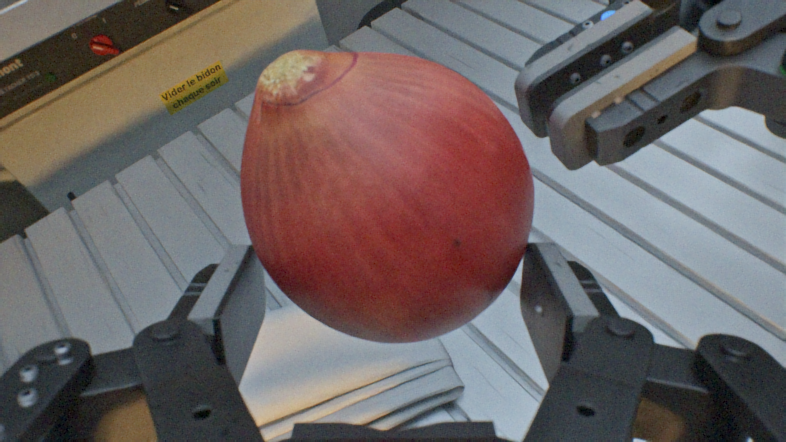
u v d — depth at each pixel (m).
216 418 0.078
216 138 0.716
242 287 0.129
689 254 0.507
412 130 0.111
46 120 0.920
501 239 0.120
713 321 0.465
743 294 0.476
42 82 0.904
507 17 0.780
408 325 0.123
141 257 0.610
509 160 0.121
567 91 0.147
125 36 0.948
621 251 0.520
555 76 0.141
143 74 0.983
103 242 0.633
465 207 0.112
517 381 0.461
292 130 0.111
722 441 0.100
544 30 0.749
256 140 0.117
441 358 0.453
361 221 0.109
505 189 0.119
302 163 0.111
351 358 0.447
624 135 0.133
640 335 0.104
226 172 0.673
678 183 0.558
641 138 0.137
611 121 0.131
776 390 0.090
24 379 0.093
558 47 0.143
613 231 0.535
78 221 0.678
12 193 1.395
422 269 0.113
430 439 0.083
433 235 0.111
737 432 0.099
